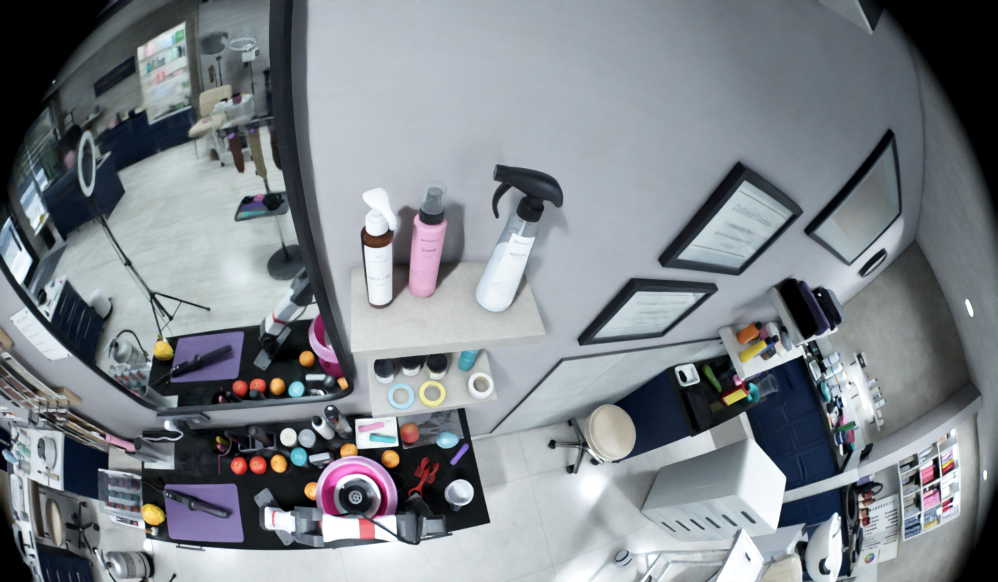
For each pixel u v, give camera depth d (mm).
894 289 1236
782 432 2221
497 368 998
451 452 1099
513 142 344
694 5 164
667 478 1922
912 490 798
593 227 518
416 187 373
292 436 939
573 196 446
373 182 347
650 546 1849
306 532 590
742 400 1626
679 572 1782
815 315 920
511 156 363
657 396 1663
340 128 268
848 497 1553
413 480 1019
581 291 702
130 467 749
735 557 1018
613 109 314
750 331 1145
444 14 185
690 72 256
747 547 1053
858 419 1694
